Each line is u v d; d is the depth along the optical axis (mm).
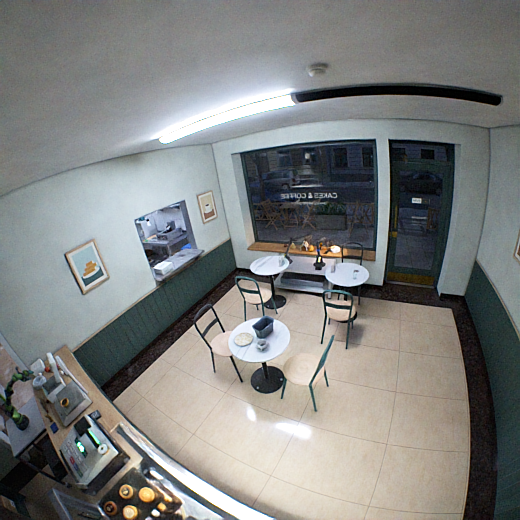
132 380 2579
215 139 3367
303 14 378
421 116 1845
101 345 2422
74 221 2023
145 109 1050
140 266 2930
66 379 1513
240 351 1983
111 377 2534
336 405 1963
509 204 1410
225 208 4386
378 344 2541
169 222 4984
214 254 4298
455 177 2279
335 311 2629
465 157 1921
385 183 2747
